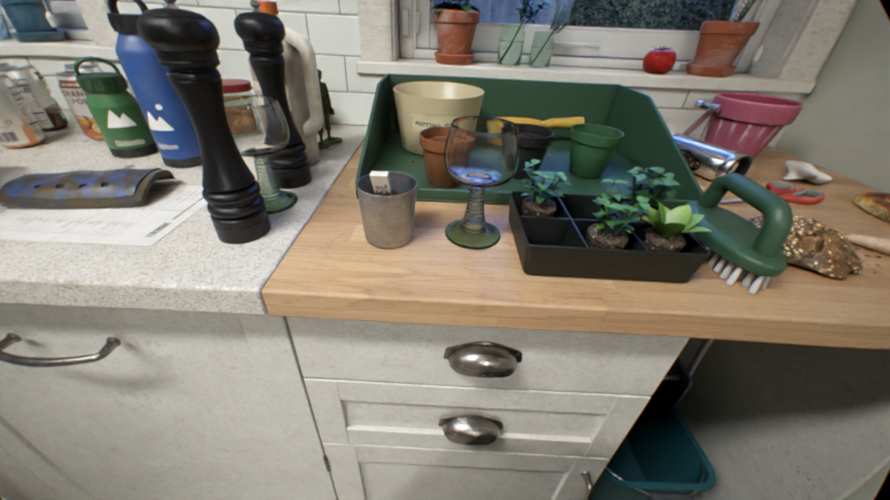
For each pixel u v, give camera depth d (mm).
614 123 787
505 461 596
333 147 728
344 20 748
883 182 662
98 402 544
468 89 740
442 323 370
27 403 551
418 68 787
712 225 412
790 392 776
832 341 365
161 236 425
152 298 363
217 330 443
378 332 423
